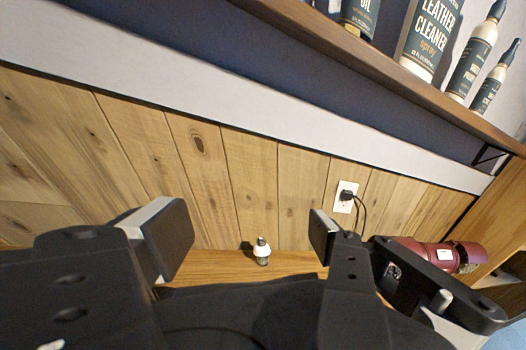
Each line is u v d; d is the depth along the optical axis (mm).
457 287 60
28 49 244
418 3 276
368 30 274
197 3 268
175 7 265
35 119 297
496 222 719
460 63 361
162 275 60
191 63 295
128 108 319
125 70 280
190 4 267
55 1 228
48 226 405
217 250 554
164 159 384
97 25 247
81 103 300
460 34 388
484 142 609
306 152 462
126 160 366
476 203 792
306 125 404
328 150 456
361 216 676
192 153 391
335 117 410
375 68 278
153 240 54
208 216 499
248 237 587
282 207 551
